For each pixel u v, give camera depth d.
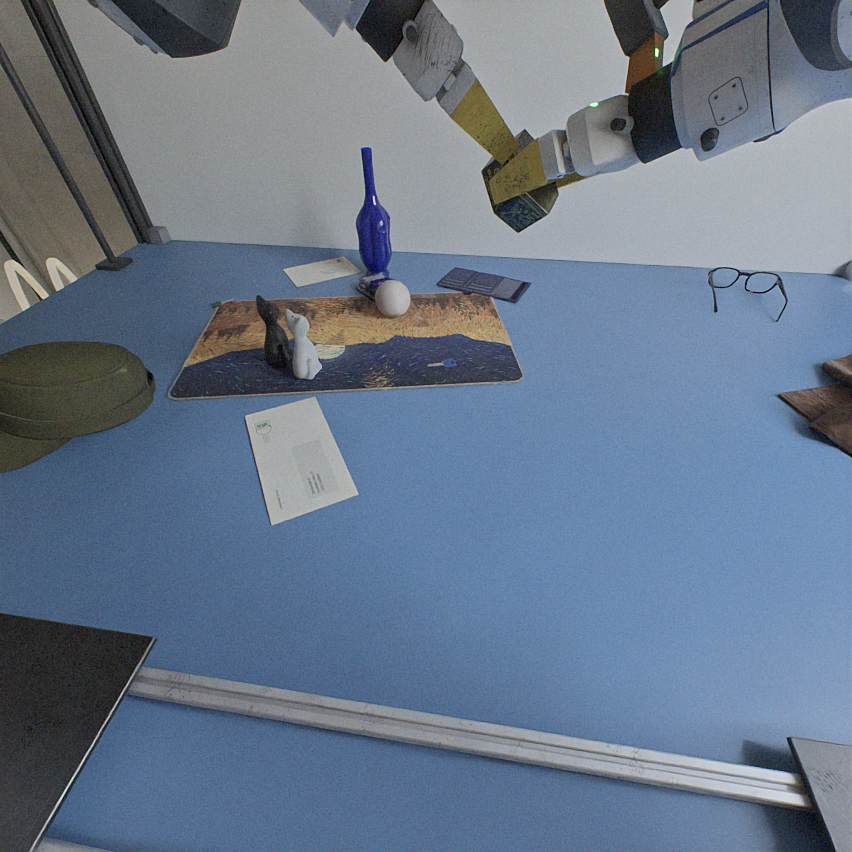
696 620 0.411
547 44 0.776
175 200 1.076
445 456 0.569
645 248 1.001
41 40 0.846
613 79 0.797
